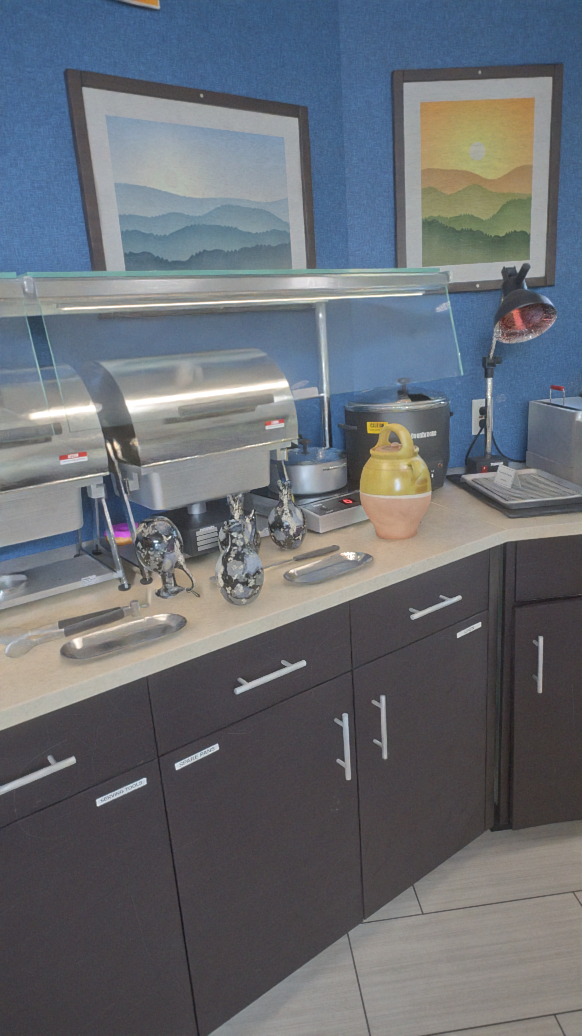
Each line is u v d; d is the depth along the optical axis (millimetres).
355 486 1778
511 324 1770
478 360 2132
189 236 1683
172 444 1307
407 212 1976
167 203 1634
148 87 1545
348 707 1375
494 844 1878
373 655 1390
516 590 1616
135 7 1518
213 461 1421
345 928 1508
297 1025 1428
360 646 1361
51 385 1219
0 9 1366
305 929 1427
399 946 1592
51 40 1431
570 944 1566
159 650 1067
